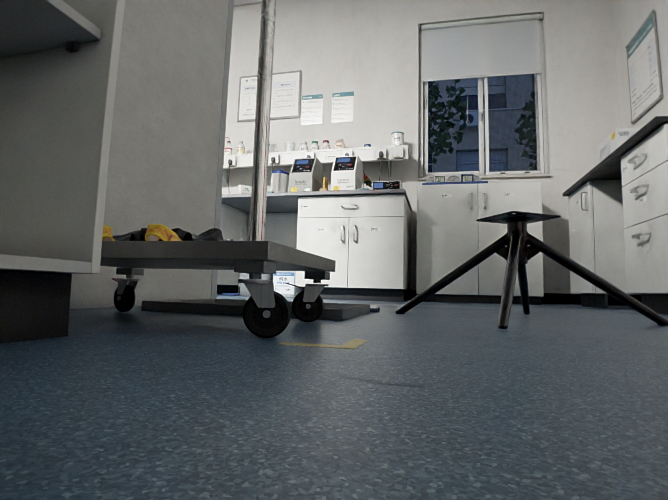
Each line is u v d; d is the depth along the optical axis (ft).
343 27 13.345
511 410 0.929
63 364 1.286
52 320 1.873
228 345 1.856
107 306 4.322
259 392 1.043
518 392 1.100
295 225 12.914
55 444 0.648
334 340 2.153
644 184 5.871
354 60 13.148
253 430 0.762
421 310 5.754
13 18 1.826
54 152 2.014
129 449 0.647
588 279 3.898
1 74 2.161
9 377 1.076
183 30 5.560
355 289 10.324
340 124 13.057
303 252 2.622
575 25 11.655
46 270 1.665
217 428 0.765
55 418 0.774
